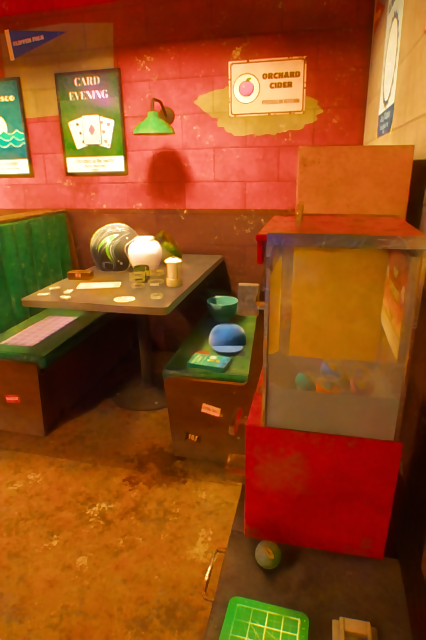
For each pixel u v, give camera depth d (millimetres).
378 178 946
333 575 741
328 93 2384
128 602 1332
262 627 654
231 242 2801
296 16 2293
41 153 2897
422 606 766
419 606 785
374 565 758
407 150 915
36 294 2005
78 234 3037
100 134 2744
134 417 2345
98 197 2909
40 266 2709
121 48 2553
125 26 2507
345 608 683
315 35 2303
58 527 1621
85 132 2763
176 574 1425
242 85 2470
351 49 2286
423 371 883
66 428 2252
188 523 1635
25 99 2795
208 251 2858
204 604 1323
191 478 1877
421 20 1076
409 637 636
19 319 2543
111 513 1687
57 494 1790
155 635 1233
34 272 2654
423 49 1040
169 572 1433
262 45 2378
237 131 2563
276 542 811
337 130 2437
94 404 2481
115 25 2517
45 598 1345
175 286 2078
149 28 2481
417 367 934
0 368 2097
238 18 2360
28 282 2605
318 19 2274
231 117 2544
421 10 1080
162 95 2592
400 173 933
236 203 2709
